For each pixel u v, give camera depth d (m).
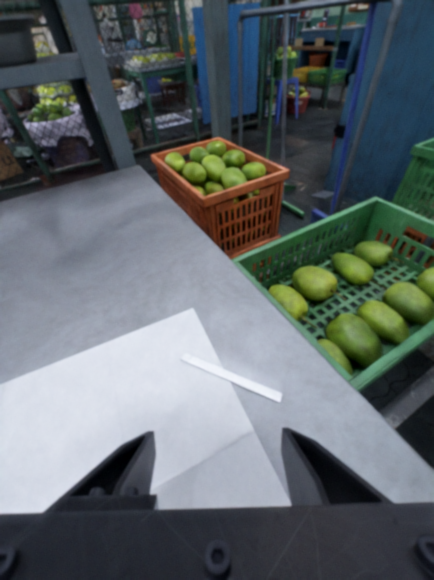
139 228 0.312
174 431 0.150
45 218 0.347
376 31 1.251
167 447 0.145
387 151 1.429
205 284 0.236
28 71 0.351
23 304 0.234
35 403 0.168
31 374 0.183
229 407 0.158
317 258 0.769
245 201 0.899
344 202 1.657
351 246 0.812
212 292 0.228
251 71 2.755
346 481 0.092
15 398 0.172
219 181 1.081
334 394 0.159
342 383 0.164
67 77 0.374
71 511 0.055
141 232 0.305
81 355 0.191
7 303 0.237
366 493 0.086
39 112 2.334
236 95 2.831
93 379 0.177
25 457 0.147
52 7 0.544
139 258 0.270
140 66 2.392
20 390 0.175
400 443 0.139
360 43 4.414
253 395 0.162
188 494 0.130
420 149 0.930
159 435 0.150
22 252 0.294
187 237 0.291
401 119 1.309
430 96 1.189
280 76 3.053
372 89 0.892
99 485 0.094
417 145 0.942
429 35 1.095
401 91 1.261
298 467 0.093
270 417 0.153
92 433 0.153
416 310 0.564
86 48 0.363
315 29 4.758
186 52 2.377
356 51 4.470
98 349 0.194
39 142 2.241
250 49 2.619
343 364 0.486
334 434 0.144
